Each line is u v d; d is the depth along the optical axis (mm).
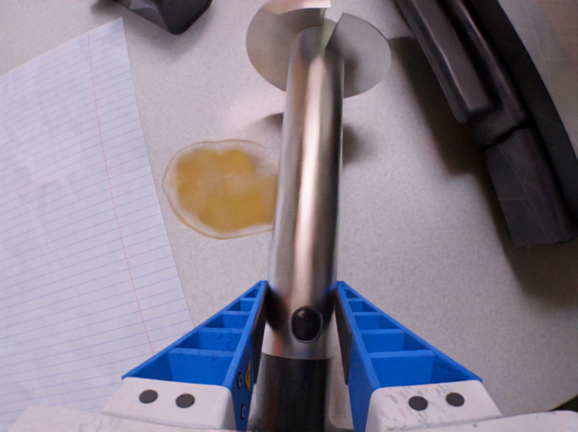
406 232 226
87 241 232
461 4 178
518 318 215
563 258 219
